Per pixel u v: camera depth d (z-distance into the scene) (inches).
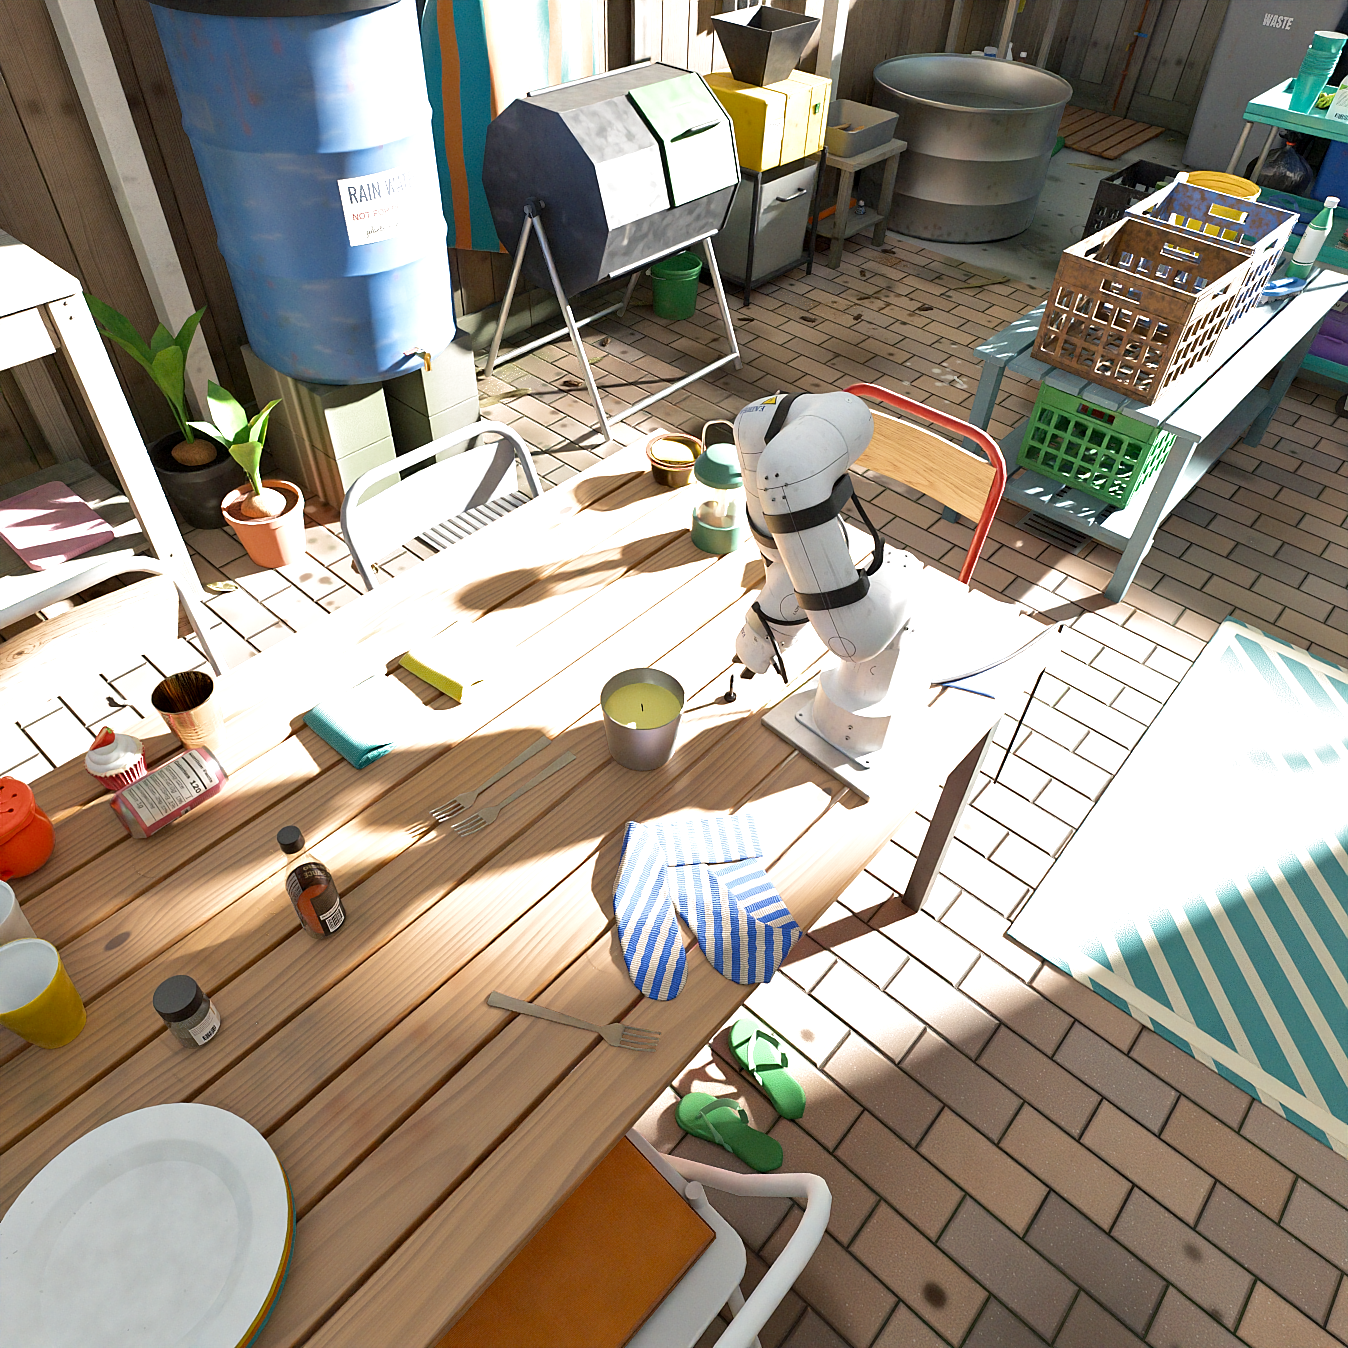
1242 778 89.08
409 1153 37.05
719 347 144.30
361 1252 34.67
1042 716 93.98
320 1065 39.27
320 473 110.95
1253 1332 58.82
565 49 122.08
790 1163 64.68
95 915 43.61
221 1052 39.50
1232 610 106.03
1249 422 119.83
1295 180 183.35
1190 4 212.19
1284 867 82.36
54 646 54.78
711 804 49.10
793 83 139.79
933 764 51.43
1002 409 134.45
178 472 103.29
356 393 104.09
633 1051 40.10
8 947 37.91
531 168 110.94
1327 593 108.64
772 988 73.35
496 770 50.16
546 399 132.21
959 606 60.38
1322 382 143.02
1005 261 170.00
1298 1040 71.65
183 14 79.47
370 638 56.69
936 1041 70.89
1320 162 201.97
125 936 42.94
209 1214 34.45
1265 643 102.11
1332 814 86.51
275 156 85.58
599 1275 42.50
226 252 95.62
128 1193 34.80
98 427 85.68
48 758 86.32
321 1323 33.62
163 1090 38.37
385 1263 34.49
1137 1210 63.37
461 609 58.71
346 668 54.92
